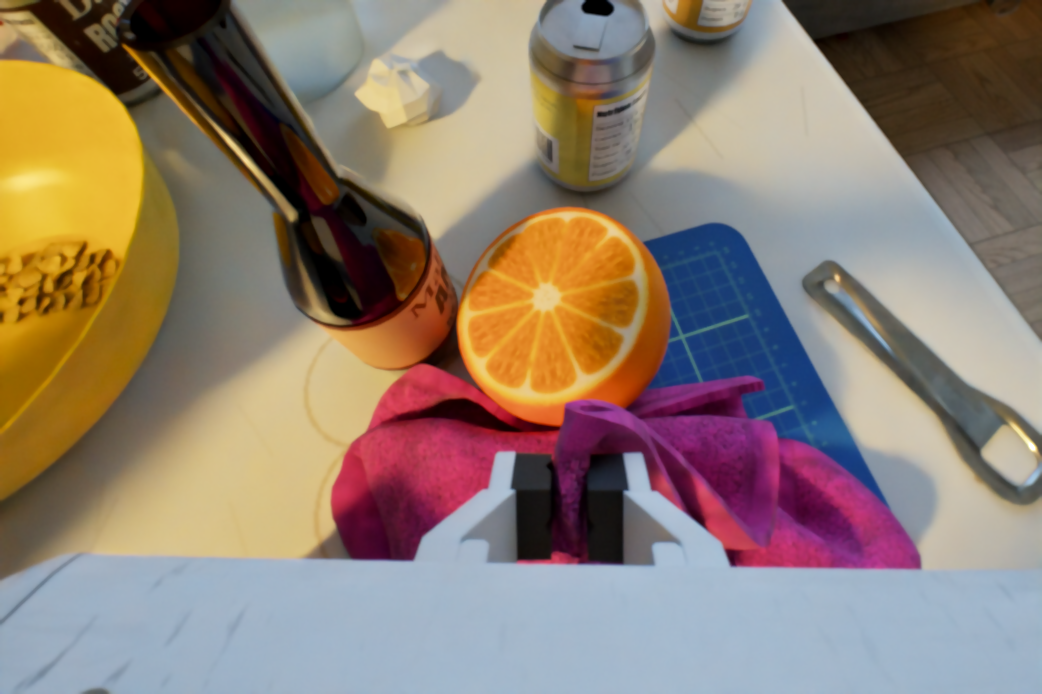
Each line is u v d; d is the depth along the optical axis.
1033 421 0.276
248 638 0.079
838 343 0.300
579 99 0.269
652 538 0.114
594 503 0.124
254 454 0.279
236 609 0.084
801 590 0.085
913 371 0.289
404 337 0.243
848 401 0.284
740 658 0.075
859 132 0.375
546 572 0.091
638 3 0.273
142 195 0.252
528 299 0.249
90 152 0.342
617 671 0.073
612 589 0.086
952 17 1.473
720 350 0.296
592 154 0.307
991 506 0.257
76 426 0.240
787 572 0.090
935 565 0.246
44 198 0.347
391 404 0.264
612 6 0.297
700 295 0.313
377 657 0.076
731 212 0.345
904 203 0.345
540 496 0.125
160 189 0.284
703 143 0.374
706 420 0.228
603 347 0.222
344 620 0.082
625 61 0.259
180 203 0.361
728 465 0.215
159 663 0.075
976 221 1.146
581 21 0.270
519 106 0.396
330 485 0.270
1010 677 0.071
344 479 0.251
